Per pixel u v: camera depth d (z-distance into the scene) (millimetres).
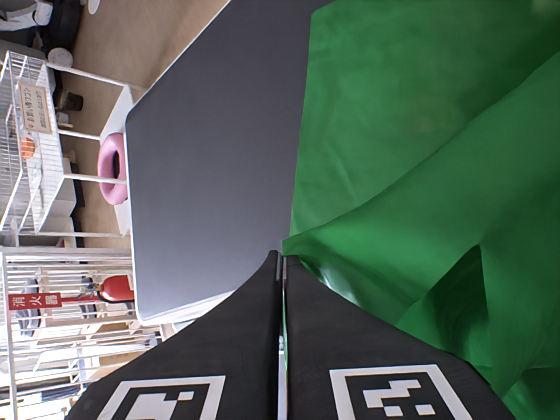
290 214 326
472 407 65
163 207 472
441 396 67
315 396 71
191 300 419
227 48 401
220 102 404
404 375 74
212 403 70
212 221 402
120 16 3315
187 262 429
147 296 486
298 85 329
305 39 327
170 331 2477
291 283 131
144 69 2947
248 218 363
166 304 454
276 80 348
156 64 2819
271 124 349
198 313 441
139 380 79
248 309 111
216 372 79
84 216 3618
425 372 74
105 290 2184
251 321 103
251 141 367
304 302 113
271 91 352
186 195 438
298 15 334
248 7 382
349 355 82
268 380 82
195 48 444
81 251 2417
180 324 516
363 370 76
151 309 477
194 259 420
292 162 328
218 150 402
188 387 75
